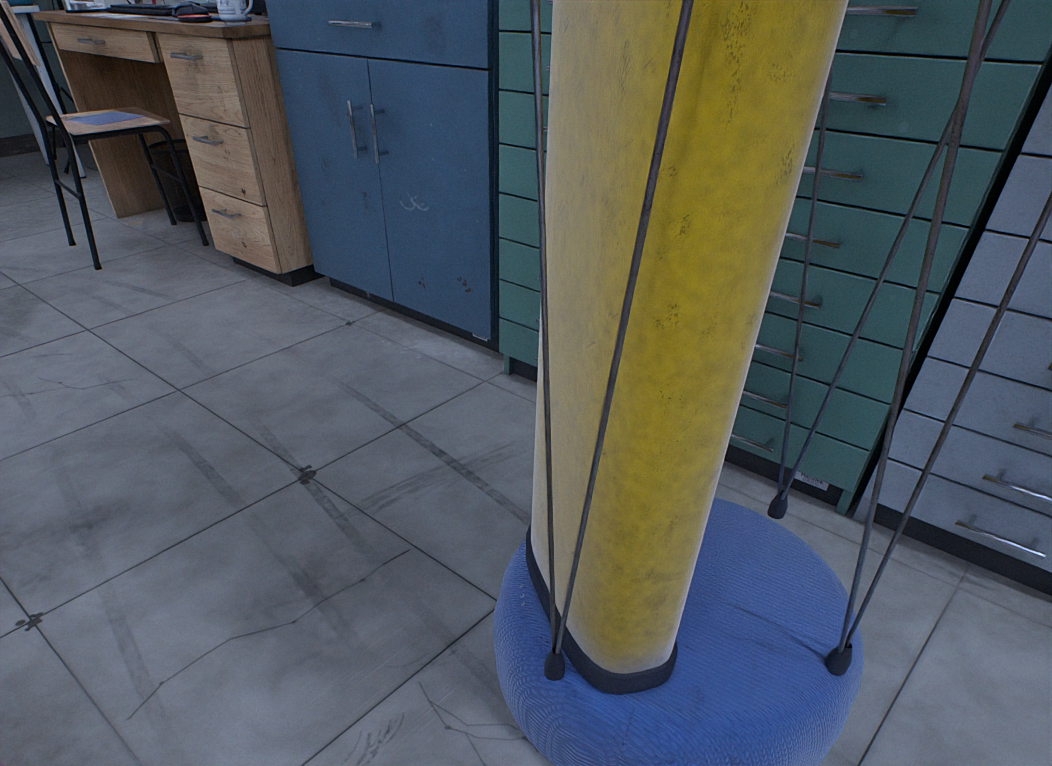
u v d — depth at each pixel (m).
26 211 3.168
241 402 1.769
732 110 0.428
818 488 1.411
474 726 1.014
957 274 1.084
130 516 1.409
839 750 0.977
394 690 1.067
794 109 0.435
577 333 0.651
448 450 1.585
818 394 1.271
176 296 2.337
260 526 1.379
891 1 0.927
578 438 0.703
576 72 0.549
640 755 0.837
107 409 1.749
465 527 1.370
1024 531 1.145
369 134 1.821
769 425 1.373
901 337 1.126
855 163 1.049
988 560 1.247
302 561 1.297
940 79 0.932
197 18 1.999
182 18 1.992
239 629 1.167
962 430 1.133
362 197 1.968
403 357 1.958
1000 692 1.050
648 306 0.531
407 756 0.977
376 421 1.688
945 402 1.129
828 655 0.881
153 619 1.187
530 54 1.328
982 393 1.086
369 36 1.654
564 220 0.632
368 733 1.007
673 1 0.416
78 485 1.496
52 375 1.899
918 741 0.986
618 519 0.676
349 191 1.995
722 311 0.519
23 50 2.113
